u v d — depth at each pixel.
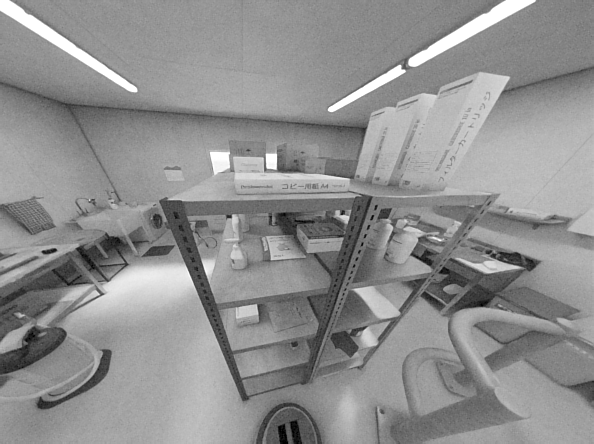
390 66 1.350
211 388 1.214
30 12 0.924
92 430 1.013
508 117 1.717
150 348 1.459
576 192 1.405
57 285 2.142
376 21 0.930
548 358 1.322
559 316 1.322
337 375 1.308
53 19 0.975
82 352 1.191
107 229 2.480
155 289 2.120
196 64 1.396
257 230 1.103
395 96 1.937
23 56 1.349
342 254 0.525
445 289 2.009
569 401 1.197
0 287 1.195
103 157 2.988
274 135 3.376
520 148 1.663
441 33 1.001
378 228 0.838
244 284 0.617
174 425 1.041
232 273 0.675
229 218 1.318
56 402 1.114
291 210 0.400
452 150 0.481
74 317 1.722
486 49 1.127
